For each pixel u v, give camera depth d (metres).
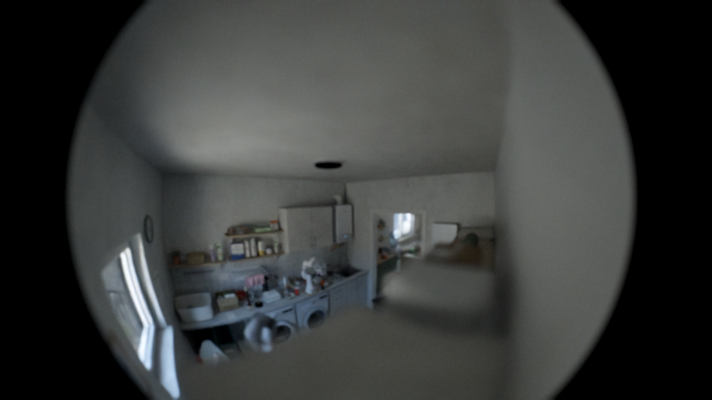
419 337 0.332
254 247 2.201
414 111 0.634
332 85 0.475
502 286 0.573
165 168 1.174
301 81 0.441
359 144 1.106
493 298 0.517
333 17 0.220
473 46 0.240
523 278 0.282
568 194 0.108
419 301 0.460
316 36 0.271
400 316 0.502
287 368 0.234
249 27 0.203
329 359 0.277
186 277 1.496
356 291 3.084
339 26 0.246
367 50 0.323
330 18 0.223
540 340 0.084
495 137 0.771
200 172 1.655
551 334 0.066
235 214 2.141
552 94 0.099
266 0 0.148
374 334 0.367
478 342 0.251
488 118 0.579
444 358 0.239
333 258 3.457
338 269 3.389
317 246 2.803
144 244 0.708
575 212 0.089
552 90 0.095
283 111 0.619
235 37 0.217
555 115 0.111
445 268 0.587
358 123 0.779
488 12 0.127
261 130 0.779
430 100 0.535
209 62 0.259
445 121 0.691
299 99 0.544
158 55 0.137
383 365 0.255
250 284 1.904
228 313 1.526
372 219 3.270
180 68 0.225
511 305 0.322
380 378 0.218
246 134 0.800
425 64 0.352
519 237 0.410
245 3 0.139
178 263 1.357
